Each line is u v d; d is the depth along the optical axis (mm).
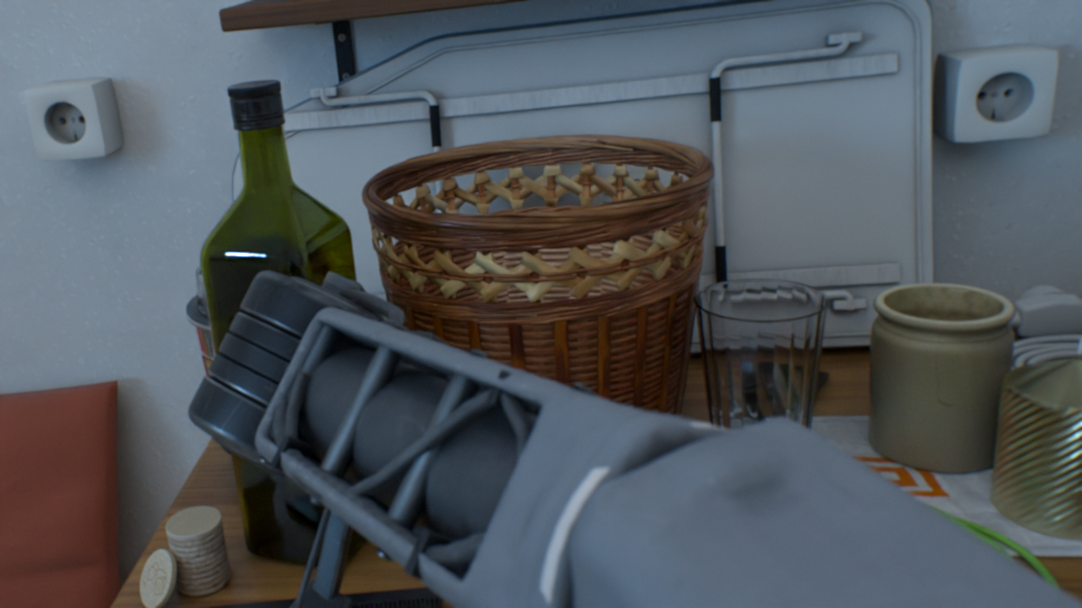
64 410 1037
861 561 184
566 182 854
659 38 865
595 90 873
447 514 272
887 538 189
